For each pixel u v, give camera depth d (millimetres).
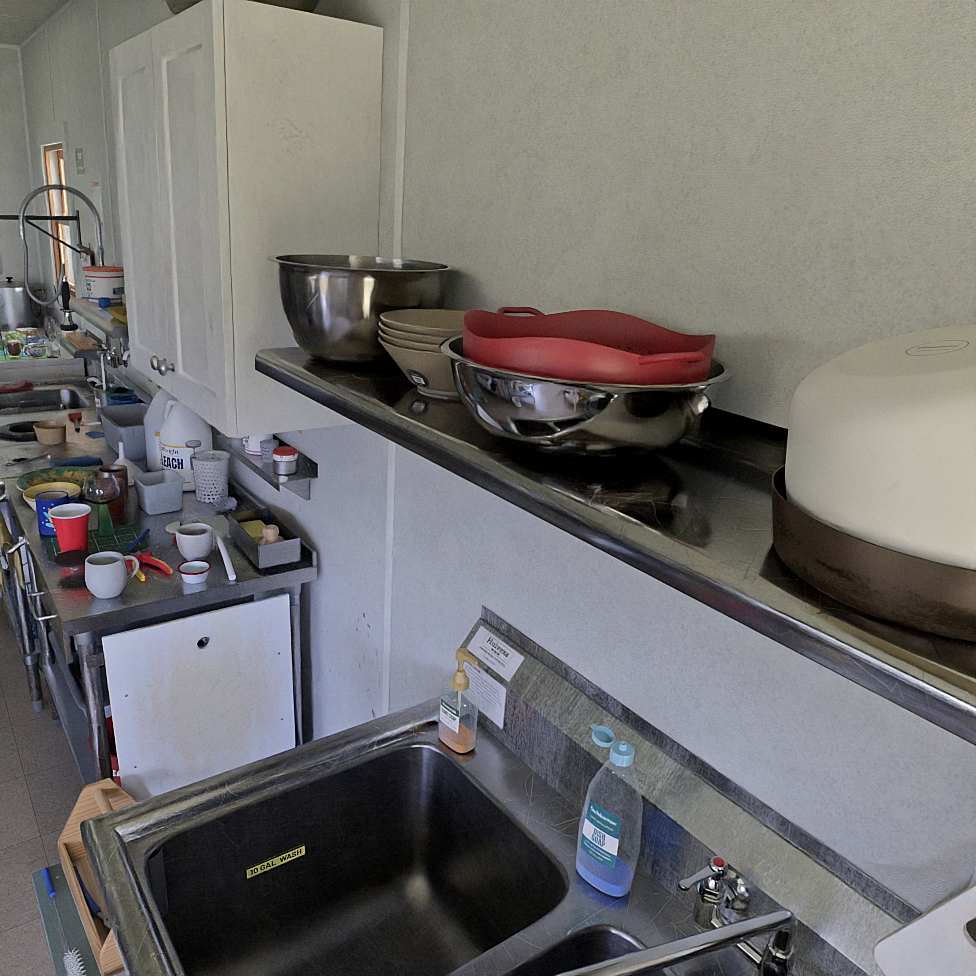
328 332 1233
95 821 1115
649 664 1142
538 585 1326
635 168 1025
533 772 1328
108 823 1116
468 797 1323
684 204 971
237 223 1403
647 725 1159
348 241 1539
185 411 2413
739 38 875
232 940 1278
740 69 880
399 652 1775
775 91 850
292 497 2150
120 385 3304
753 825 1013
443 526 1542
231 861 1228
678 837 1075
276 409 1559
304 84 1396
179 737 1933
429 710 1430
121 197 1915
